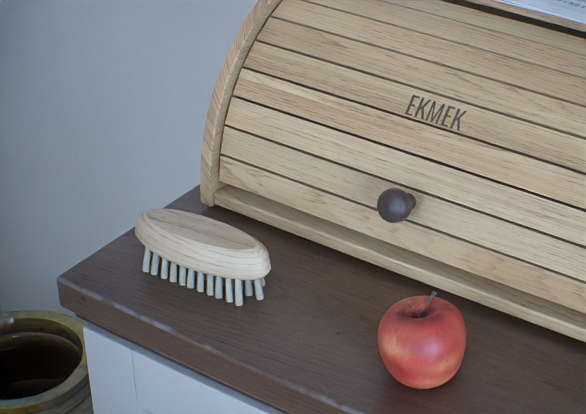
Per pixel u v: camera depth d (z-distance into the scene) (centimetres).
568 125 100.1
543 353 98.8
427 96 105.0
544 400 94.0
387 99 106.2
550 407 93.3
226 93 111.8
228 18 149.9
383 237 106.5
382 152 105.4
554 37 106.9
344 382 95.1
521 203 99.9
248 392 97.7
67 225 182.2
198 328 100.1
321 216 109.3
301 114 109.0
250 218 114.2
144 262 106.1
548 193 99.0
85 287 104.1
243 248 101.6
